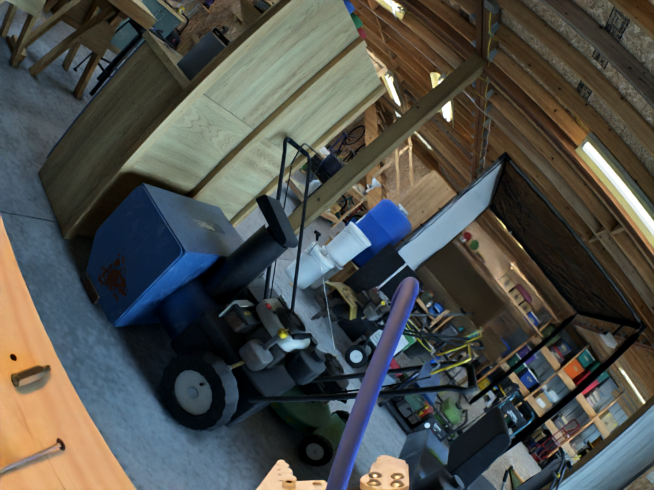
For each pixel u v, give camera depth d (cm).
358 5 560.8
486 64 352.2
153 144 177.8
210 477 153.4
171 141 190.4
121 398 147.6
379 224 477.7
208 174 230.8
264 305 177.5
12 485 21.0
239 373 166.5
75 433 28.8
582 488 288.5
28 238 160.5
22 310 32.7
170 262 161.6
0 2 193.7
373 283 438.1
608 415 847.0
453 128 680.6
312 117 253.1
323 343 370.1
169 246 162.4
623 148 265.5
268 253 179.8
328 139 279.8
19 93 223.7
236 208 284.2
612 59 194.1
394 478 17.9
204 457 160.0
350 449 8.6
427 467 186.7
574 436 857.4
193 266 174.5
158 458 139.9
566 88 281.1
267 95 209.1
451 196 513.5
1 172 168.3
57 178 189.3
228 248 198.8
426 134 905.7
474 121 546.0
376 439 307.1
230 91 189.2
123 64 184.1
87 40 262.4
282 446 209.8
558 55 242.4
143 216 167.6
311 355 177.3
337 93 248.5
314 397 152.4
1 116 192.8
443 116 644.2
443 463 207.7
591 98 267.5
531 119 364.9
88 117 186.9
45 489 22.8
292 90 218.8
